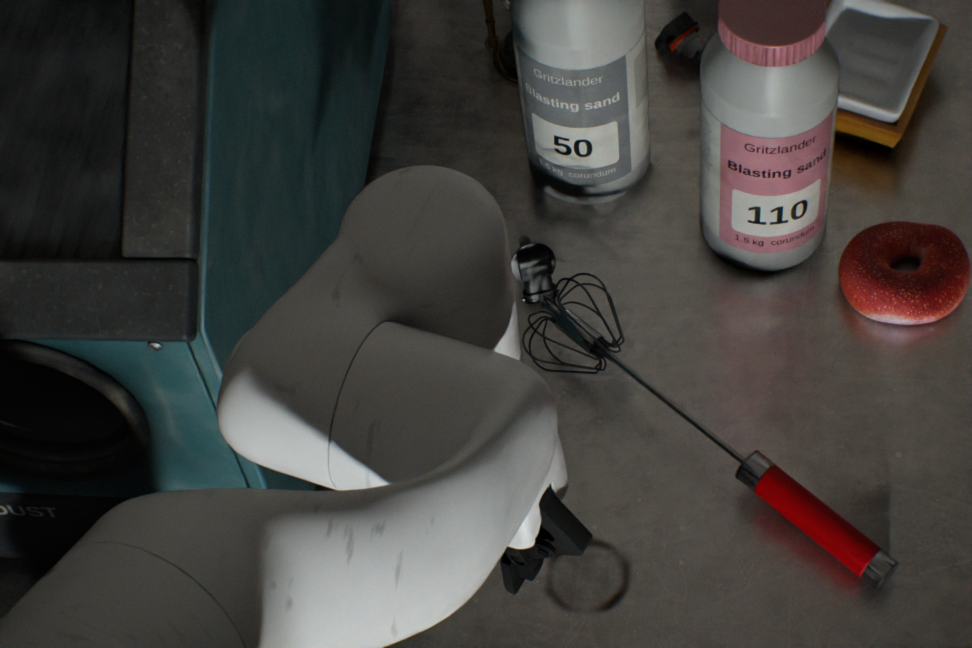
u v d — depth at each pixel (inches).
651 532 42.76
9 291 33.75
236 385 27.37
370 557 23.51
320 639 23.68
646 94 47.09
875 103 49.03
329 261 28.39
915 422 43.76
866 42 50.60
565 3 43.48
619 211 48.89
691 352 45.81
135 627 20.73
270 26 38.56
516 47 45.46
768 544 42.19
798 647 40.46
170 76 33.60
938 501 42.33
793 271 47.01
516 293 47.57
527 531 34.54
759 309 46.39
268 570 22.70
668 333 46.25
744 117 42.10
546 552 35.82
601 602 41.77
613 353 46.06
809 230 45.98
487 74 52.61
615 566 42.31
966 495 42.33
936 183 48.30
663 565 42.18
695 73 51.74
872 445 43.51
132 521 22.46
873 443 43.54
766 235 45.61
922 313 44.88
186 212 33.34
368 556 23.50
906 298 44.83
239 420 27.45
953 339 45.13
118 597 21.02
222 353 35.19
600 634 41.26
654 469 43.82
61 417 39.31
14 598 43.48
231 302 35.82
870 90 49.43
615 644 41.06
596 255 48.05
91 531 22.77
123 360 35.03
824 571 41.57
